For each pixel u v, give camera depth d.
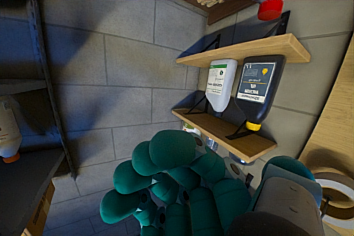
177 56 0.631
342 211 0.216
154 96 0.646
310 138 0.293
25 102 0.393
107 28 0.445
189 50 0.653
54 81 0.419
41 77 0.391
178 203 0.079
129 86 0.565
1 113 0.275
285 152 0.364
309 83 0.299
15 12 0.305
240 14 0.457
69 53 0.414
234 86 0.521
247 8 0.427
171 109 0.730
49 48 0.380
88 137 0.549
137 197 0.072
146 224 0.075
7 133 0.292
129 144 0.670
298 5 0.293
